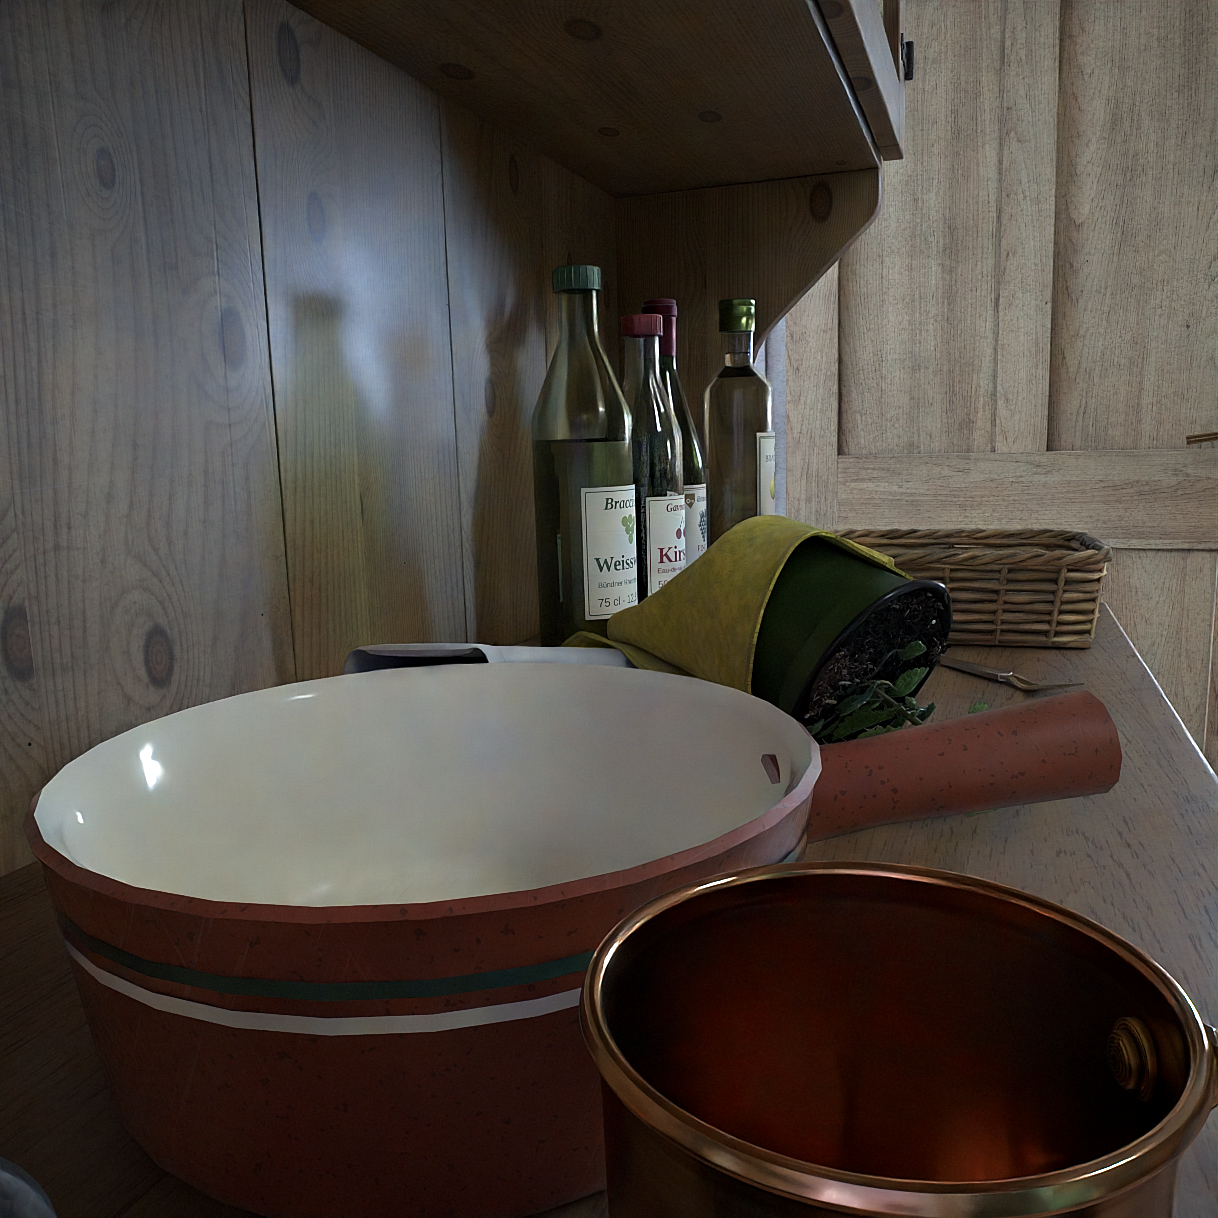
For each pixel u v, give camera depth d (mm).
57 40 432
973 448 1929
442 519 757
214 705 350
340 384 633
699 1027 187
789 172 987
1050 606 787
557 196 934
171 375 502
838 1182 109
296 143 585
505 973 197
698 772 356
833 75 720
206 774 341
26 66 419
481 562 817
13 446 421
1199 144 1715
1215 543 1797
